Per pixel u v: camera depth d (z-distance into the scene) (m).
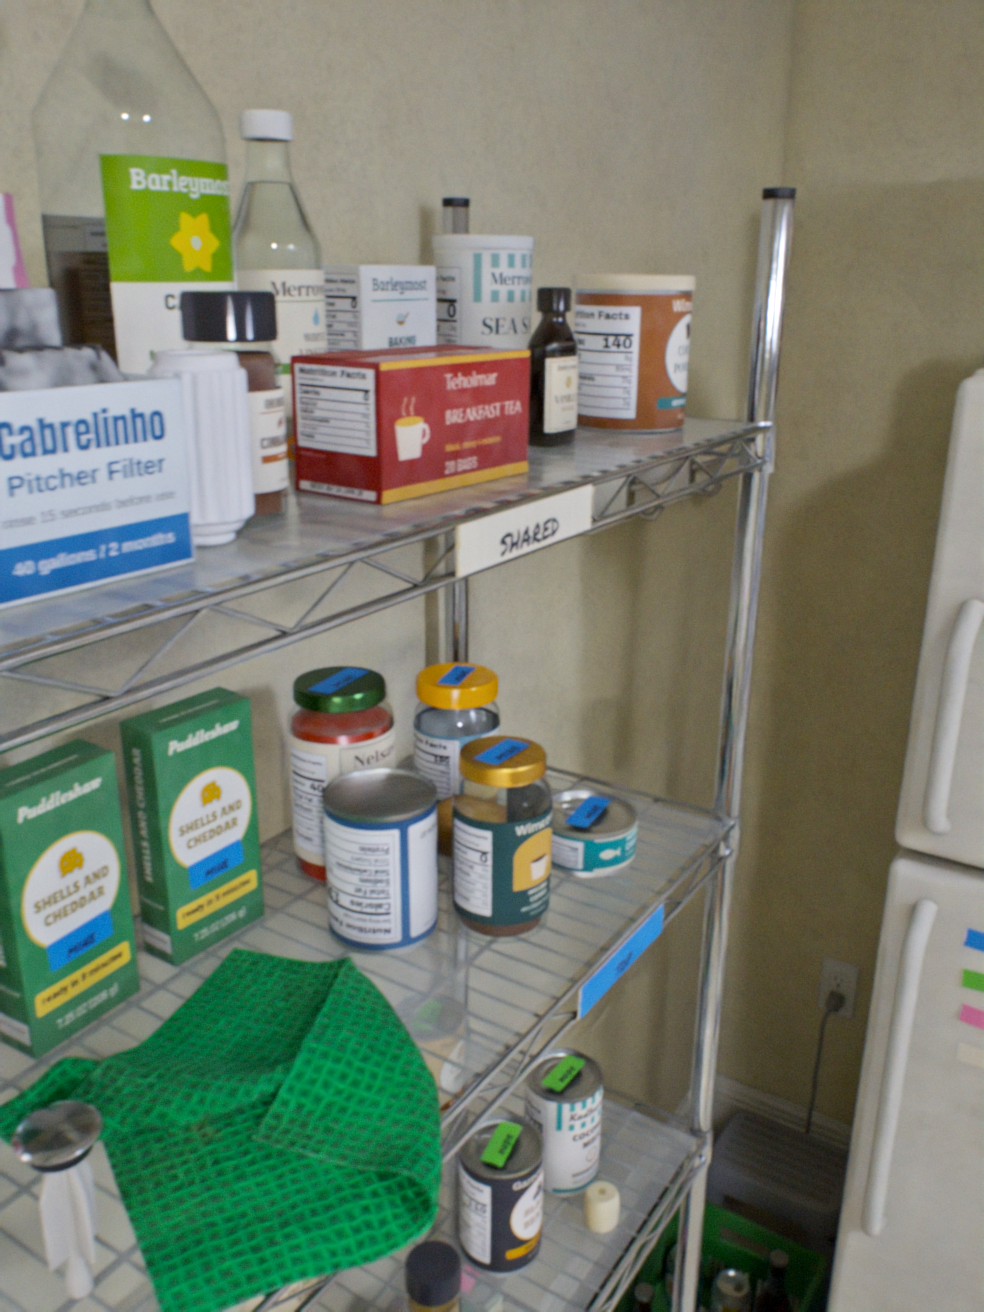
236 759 0.819
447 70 1.041
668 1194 1.083
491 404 0.641
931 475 1.773
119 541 0.436
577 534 0.671
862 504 1.844
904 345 1.742
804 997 2.159
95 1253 0.540
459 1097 0.689
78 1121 0.526
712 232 1.595
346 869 0.810
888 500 1.819
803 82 1.719
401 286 0.849
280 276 0.729
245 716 0.817
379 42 0.959
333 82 0.923
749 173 1.665
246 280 0.731
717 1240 2.012
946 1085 1.222
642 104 1.359
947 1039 1.207
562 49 1.193
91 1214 0.552
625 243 1.388
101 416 0.419
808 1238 1.988
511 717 1.371
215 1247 0.577
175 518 0.456
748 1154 2.089
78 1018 0.740
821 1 1.675
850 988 2.094
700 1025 1.120
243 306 0.505
